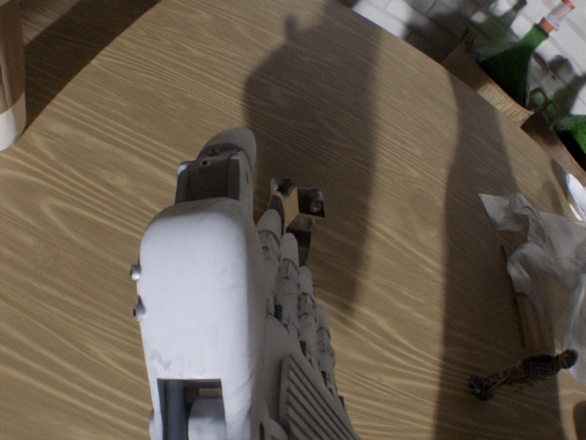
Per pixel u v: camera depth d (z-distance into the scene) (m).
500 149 0.597
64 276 0.204
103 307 0.207
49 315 0.187
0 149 0.217
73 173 0.242
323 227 0.318
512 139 0.663
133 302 0.218
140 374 0.196
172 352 0.051
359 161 0.387
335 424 0.103
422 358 0.289
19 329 0.174
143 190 0.262
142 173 0.269
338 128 0.402
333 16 0.580
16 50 0.177
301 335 0.159
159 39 0.360
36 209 0.215
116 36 0.335
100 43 0.321
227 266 0.054
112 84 0.300
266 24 0.467
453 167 0.473
